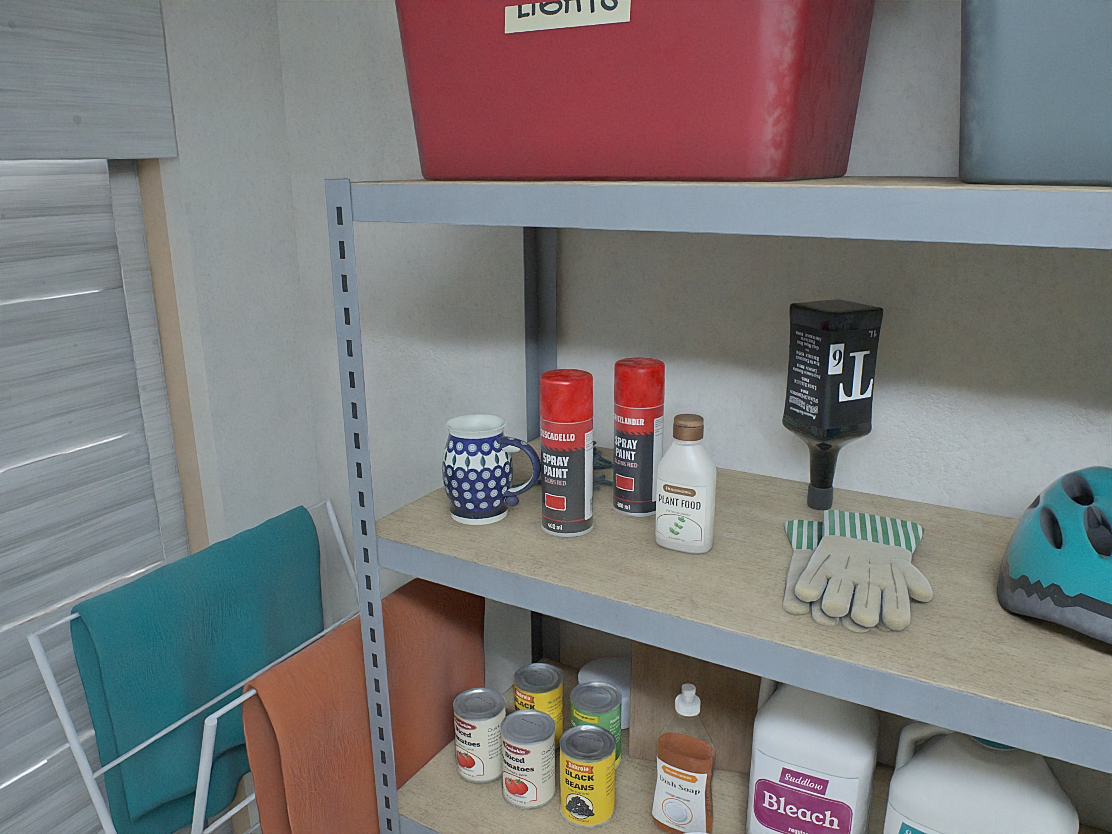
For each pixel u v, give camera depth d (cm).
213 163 146.5
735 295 123.4
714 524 109.1
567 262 136.0
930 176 106.6
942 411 113.0
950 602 89.1
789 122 78.0
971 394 110.6
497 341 146.8
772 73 75.8
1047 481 108.5
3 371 137.2
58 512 147.6
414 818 118.1
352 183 94.9
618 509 113.0
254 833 182.6
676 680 124.3
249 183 153.6
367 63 146.0
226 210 150.1
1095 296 100.7
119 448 156.2
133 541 161.8
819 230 70.6
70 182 143.4
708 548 101.1
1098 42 62.8
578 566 98.2
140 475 160.8
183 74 139.1
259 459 164.5
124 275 147.3
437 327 152.6
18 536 142.0
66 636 151.1
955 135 104.0
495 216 86.3
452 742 133.9
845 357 103.9
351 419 103.6
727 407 128.4
